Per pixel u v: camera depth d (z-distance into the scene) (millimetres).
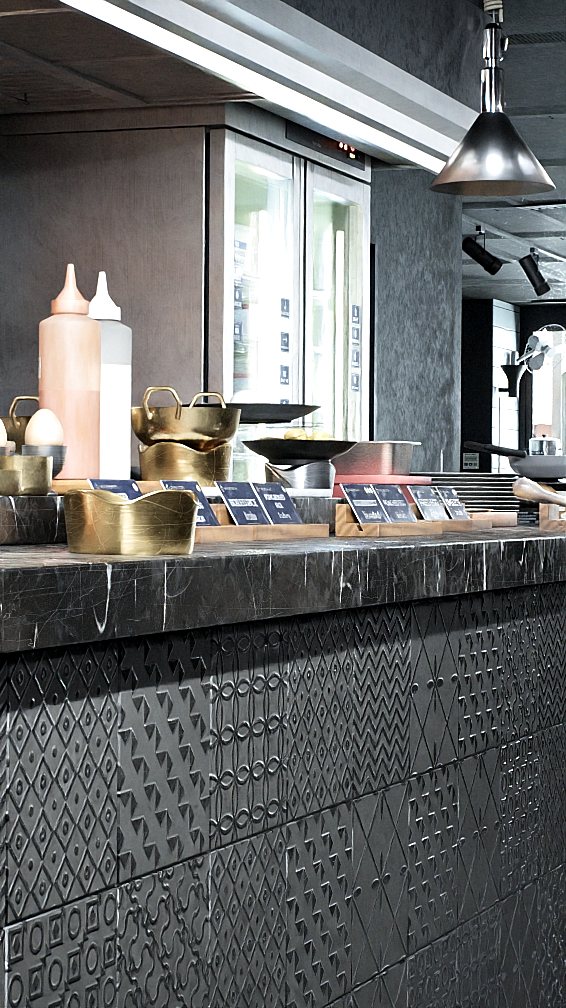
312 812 2399
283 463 3441
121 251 6490
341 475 4423
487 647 3007
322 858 2420
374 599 2476
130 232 6480
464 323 18188
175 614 1977
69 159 6542
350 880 2504
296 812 2347
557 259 15078
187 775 2083
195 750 2100
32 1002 1800
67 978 1857
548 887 3317
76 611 1797
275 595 2200
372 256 10097
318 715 2406
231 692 2180
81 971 1881
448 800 2847
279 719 2300
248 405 3207
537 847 3257
